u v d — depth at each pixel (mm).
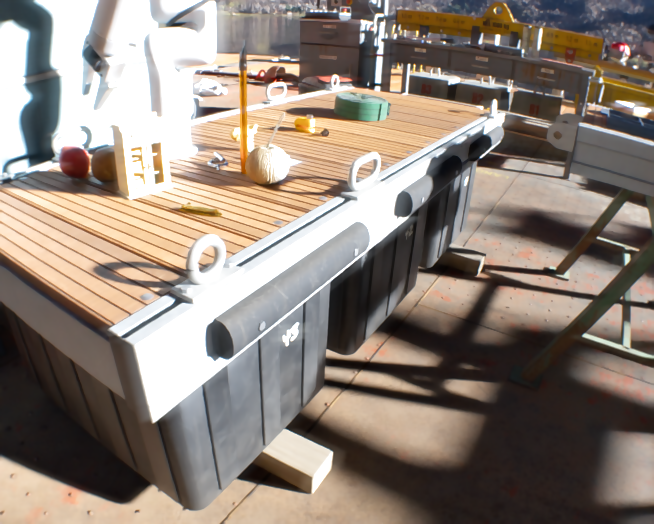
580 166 1129
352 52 3701
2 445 1036
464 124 1643
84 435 1109
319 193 956
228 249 732
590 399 1278
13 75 1106
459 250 1951
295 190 966
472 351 1484
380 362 1431
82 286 626
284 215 853
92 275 652
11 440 1055
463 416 1236
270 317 697
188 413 755
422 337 1545
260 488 1023
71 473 1000
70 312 607
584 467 1058
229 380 833
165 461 804
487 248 2138
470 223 2381
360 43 3640
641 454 1073
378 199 996
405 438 1169
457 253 1926
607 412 1225
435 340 1533
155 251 718
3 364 1303
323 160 1163
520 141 4109
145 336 535
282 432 1089
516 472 1062
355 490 1028
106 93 807
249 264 692
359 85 3828
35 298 658
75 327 605
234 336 634
